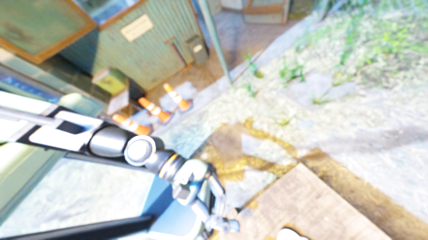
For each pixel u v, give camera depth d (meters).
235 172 1.155
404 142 0.912
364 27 1.521
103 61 2.173
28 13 1.505
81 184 1.851
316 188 0.313
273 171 1.054
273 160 1.096
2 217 0.341
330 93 1.236
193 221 0.852
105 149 0.270
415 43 1.236
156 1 1.995
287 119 1.245
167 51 2.433
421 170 0.831
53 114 0.289
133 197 1.427
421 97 1.014
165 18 2.149
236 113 1.521
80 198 1.713
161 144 0.303
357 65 1.306
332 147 1.011
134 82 2.548
